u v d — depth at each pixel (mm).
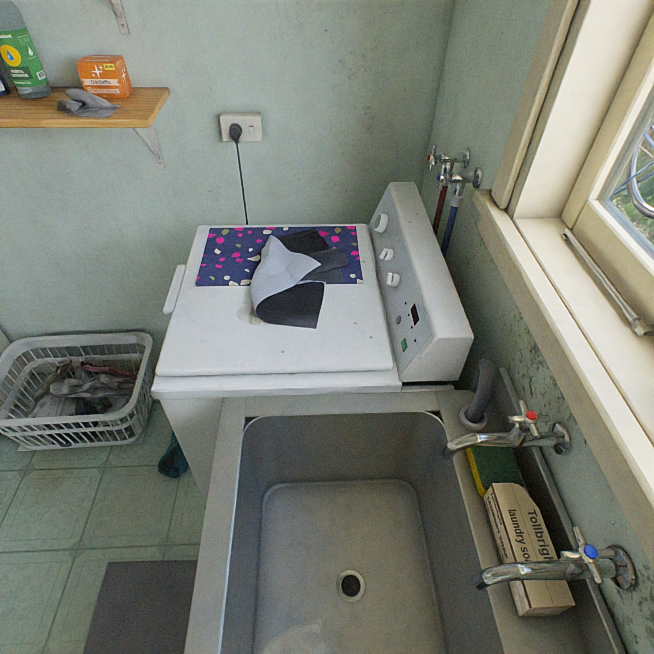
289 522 963
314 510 983
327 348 930
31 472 1683
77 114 1038
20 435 1637
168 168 1369
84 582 1423
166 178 1392
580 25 601
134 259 1610
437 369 871
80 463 1712
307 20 1110
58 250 1566
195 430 990
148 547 1501
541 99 691
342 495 1008
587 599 584
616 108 657
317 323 982
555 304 645
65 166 1349
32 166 1344
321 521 966
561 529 641
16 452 1740
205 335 950
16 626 1336
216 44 1137
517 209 800
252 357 908
